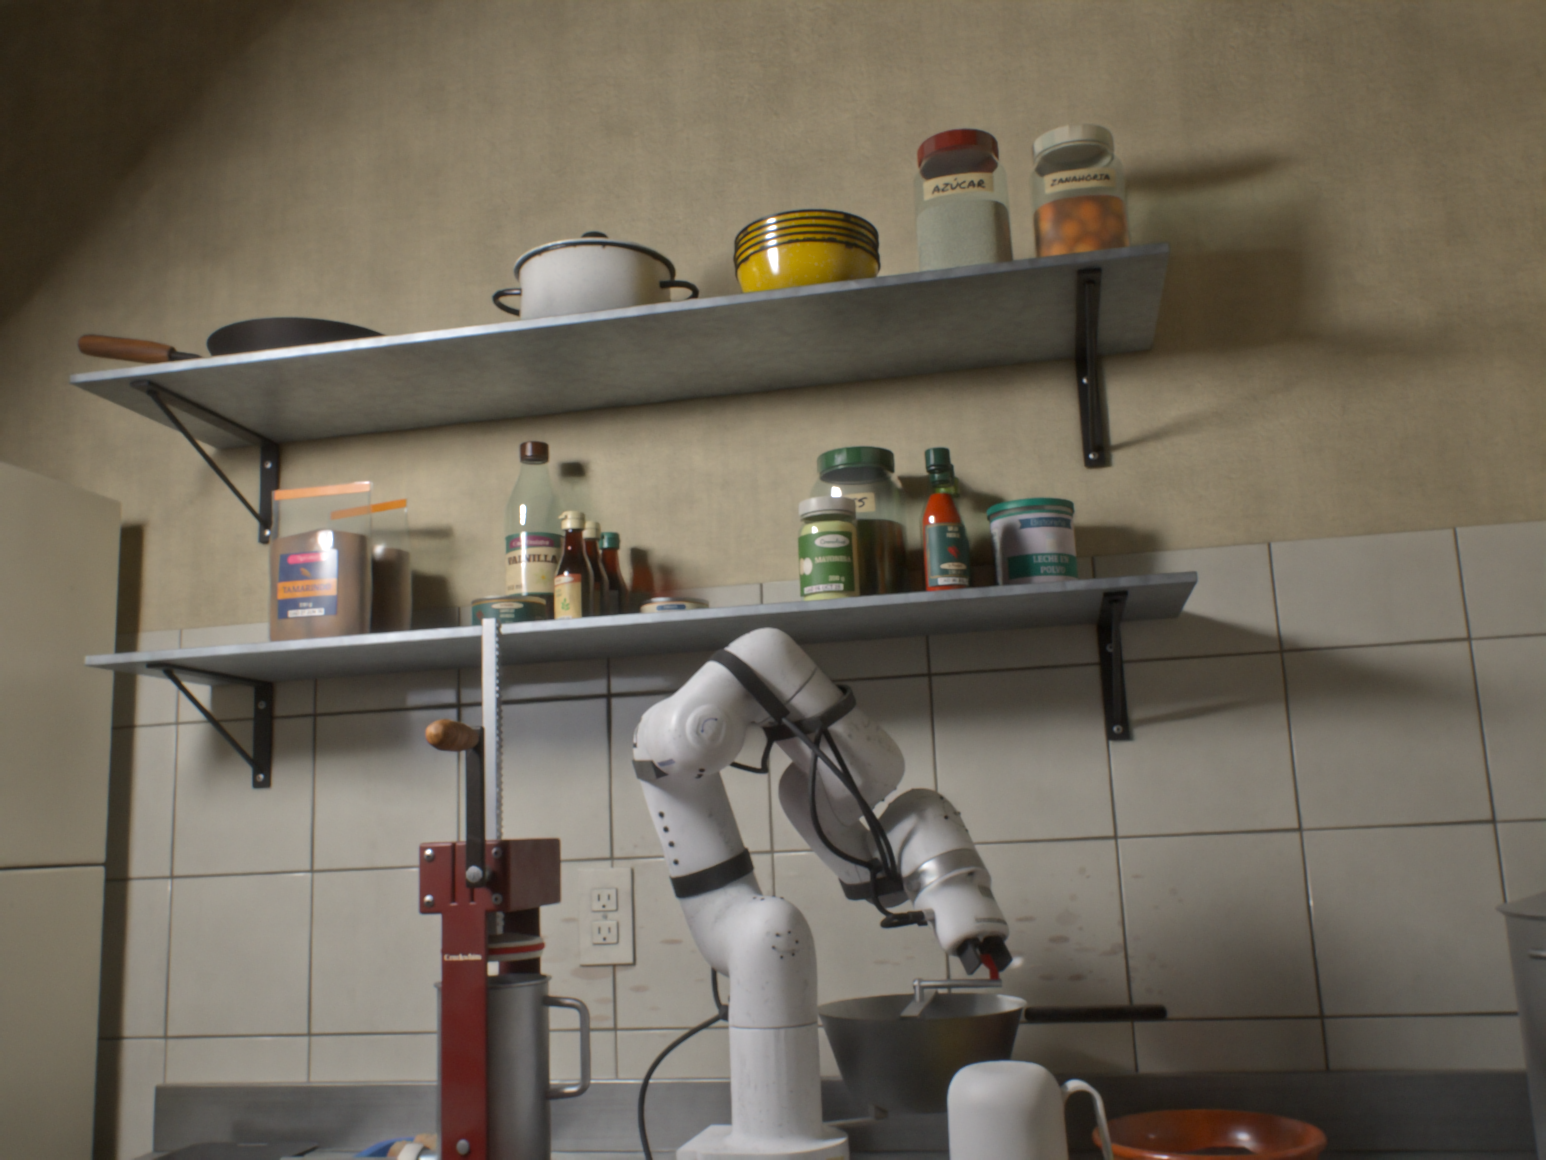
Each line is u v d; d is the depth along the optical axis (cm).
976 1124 109.4
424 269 190.3
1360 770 155.0
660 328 153.4
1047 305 151.7
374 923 175.2
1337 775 155.4
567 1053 167.5
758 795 168.2
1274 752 157.2
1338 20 170.6
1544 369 158.7
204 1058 176.7
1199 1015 154.0
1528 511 156.4
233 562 188.5
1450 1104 145.8
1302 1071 150.3
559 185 188.4
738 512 175.2
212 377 162.7
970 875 126.3
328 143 197.0
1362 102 168.2
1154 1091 151.8
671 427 179.0
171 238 199.5
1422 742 154.3
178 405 170.6
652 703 172.9
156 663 161.8
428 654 164.3
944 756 164.5
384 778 178.3
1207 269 168.5
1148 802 159.0
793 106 183.4
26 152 207.4
